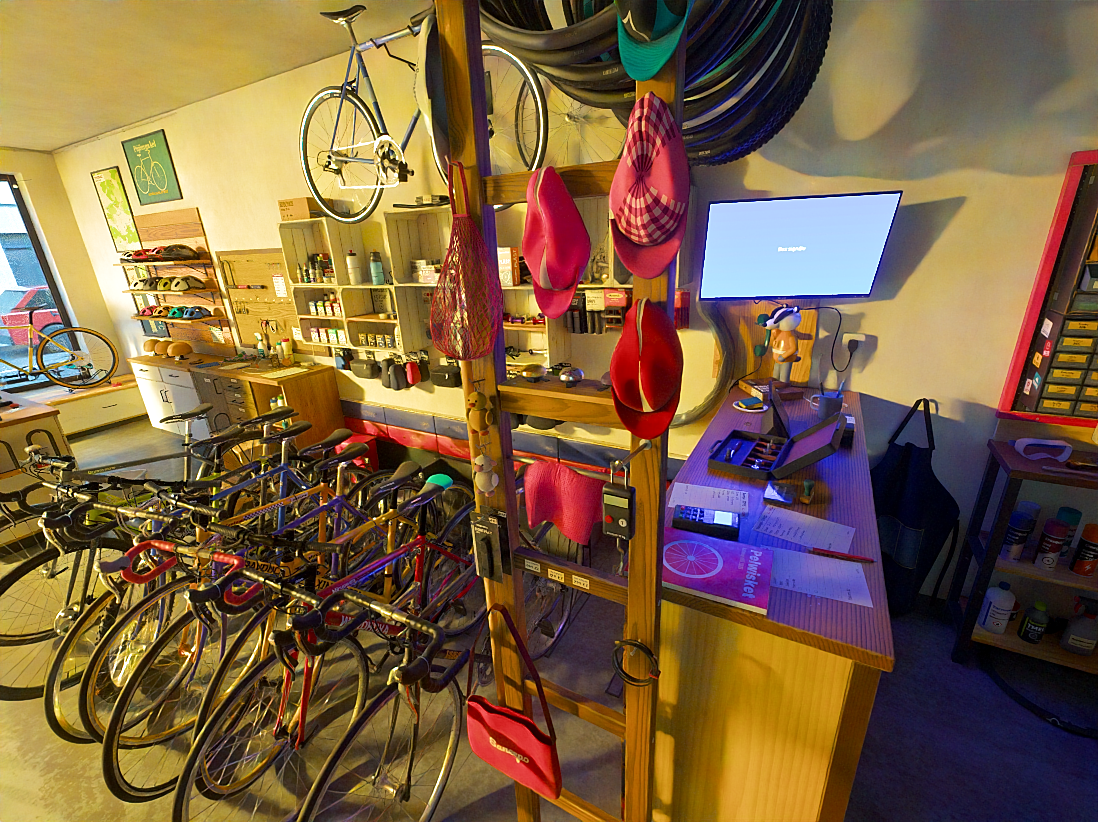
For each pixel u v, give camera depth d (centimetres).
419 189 305.9
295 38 277.9
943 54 174.4
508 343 308.5
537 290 87.4
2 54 281.1
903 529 223.4
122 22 250.0
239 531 166.8
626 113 142.6
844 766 96.2
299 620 125.7
